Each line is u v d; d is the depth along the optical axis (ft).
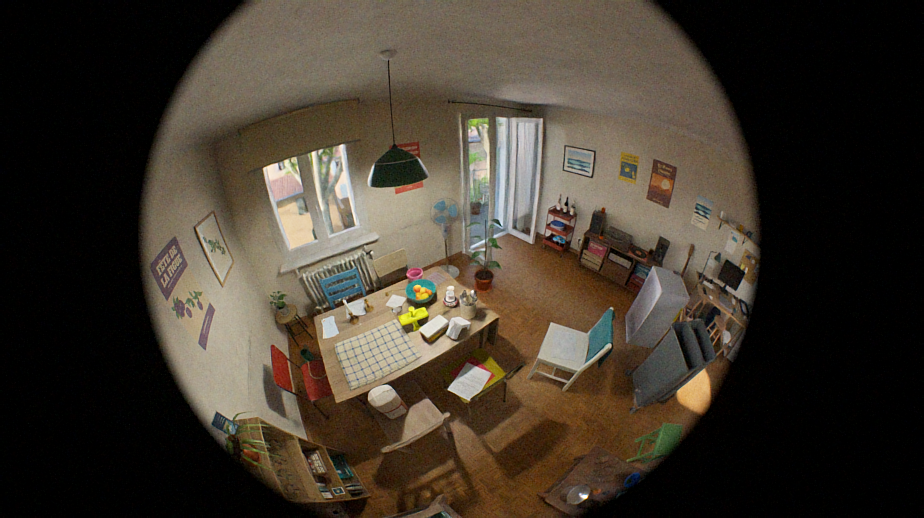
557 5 0.978
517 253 11.610
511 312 7.923
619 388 3.956
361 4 1.006
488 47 2.556
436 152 8.622
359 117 6.232
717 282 3.425
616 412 3.251
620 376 4.330
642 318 4.863
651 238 6.886
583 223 10.204
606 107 6.060
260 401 2.296
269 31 0.748
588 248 9.701
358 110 6.098
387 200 8.165
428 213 9.575
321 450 2.301
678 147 4.433
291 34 1.035
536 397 4.653
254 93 2.037
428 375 5.725
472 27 1.841
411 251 9.788
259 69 1.379
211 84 0.811
